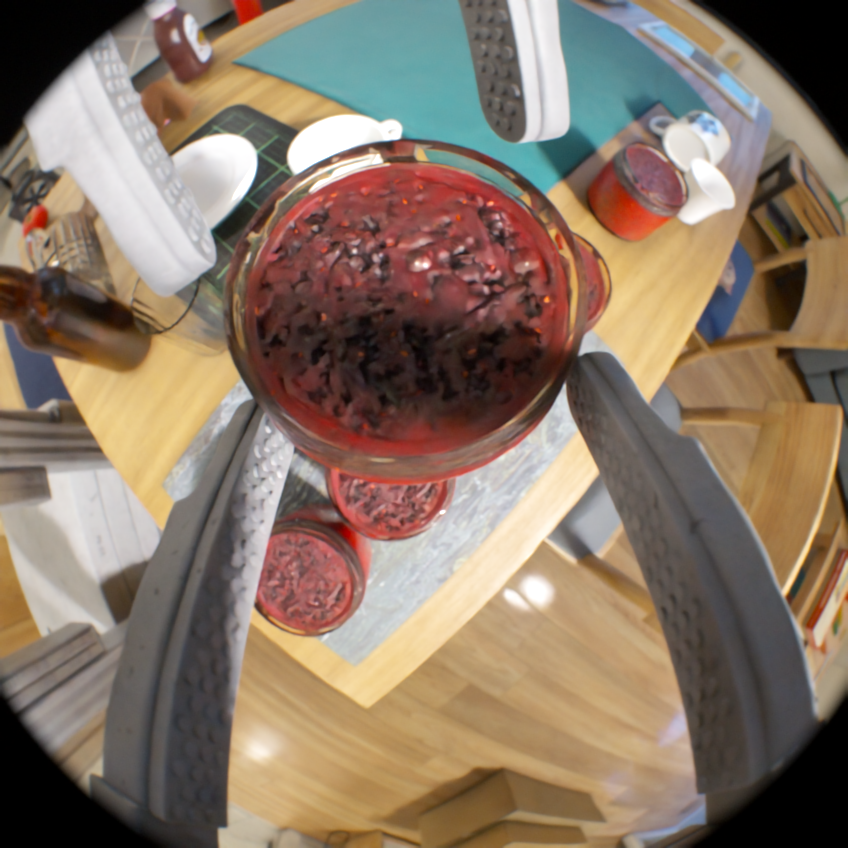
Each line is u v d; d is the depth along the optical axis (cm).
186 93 33.6
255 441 8.0
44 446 30.4
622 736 106.8
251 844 92.2
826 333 36.4
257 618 31.6
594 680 107.5
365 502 24.6
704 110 37.9
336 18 34.9
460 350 8.1
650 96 36.9
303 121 34.0
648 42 39.4
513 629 107.0
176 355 32.3
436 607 32.5
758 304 118.2
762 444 43.5
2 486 21.2
